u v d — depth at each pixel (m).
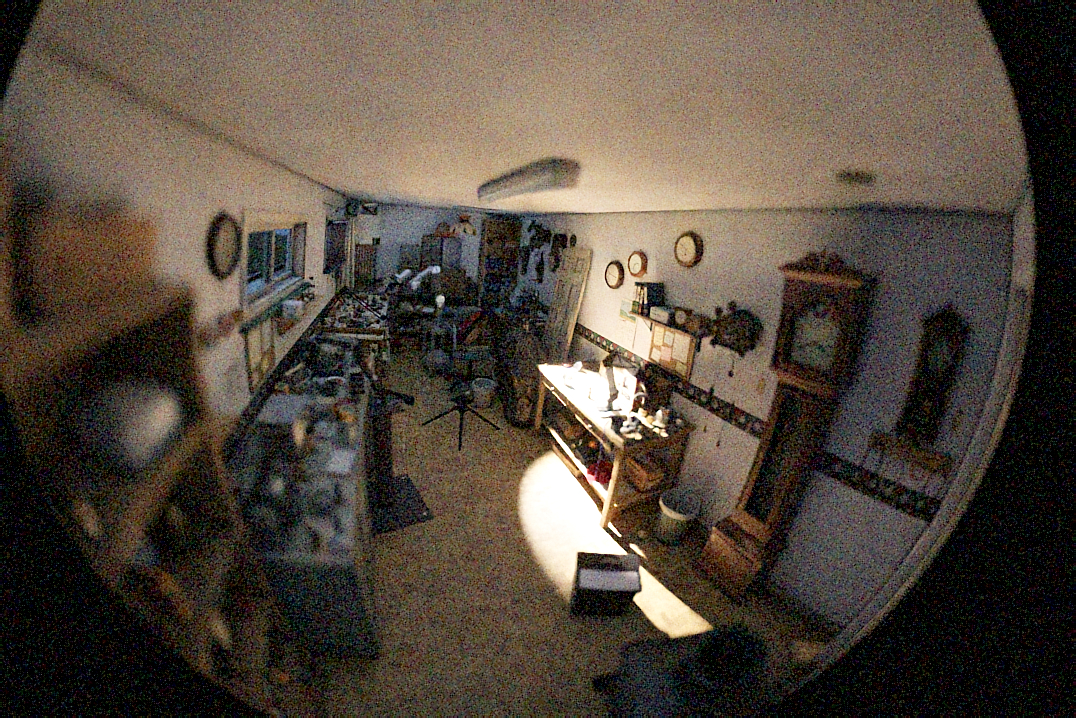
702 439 1.974
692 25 0.351
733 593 1.139
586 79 0.560
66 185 0.223
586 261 3.598
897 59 0.240
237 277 1.301
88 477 0.212
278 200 1.789
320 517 0.953
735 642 0.521
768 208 1.716
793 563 1.053
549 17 0.389
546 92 0.639
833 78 0.355
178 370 0.537
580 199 2.487
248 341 1.385
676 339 2.347
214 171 1.026
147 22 0.287
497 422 3.332
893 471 0.760
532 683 0.791
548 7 0.368
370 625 0.836
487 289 5.623
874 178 0.724
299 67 0.544
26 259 0.152
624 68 0.500
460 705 0.634
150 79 0.477
